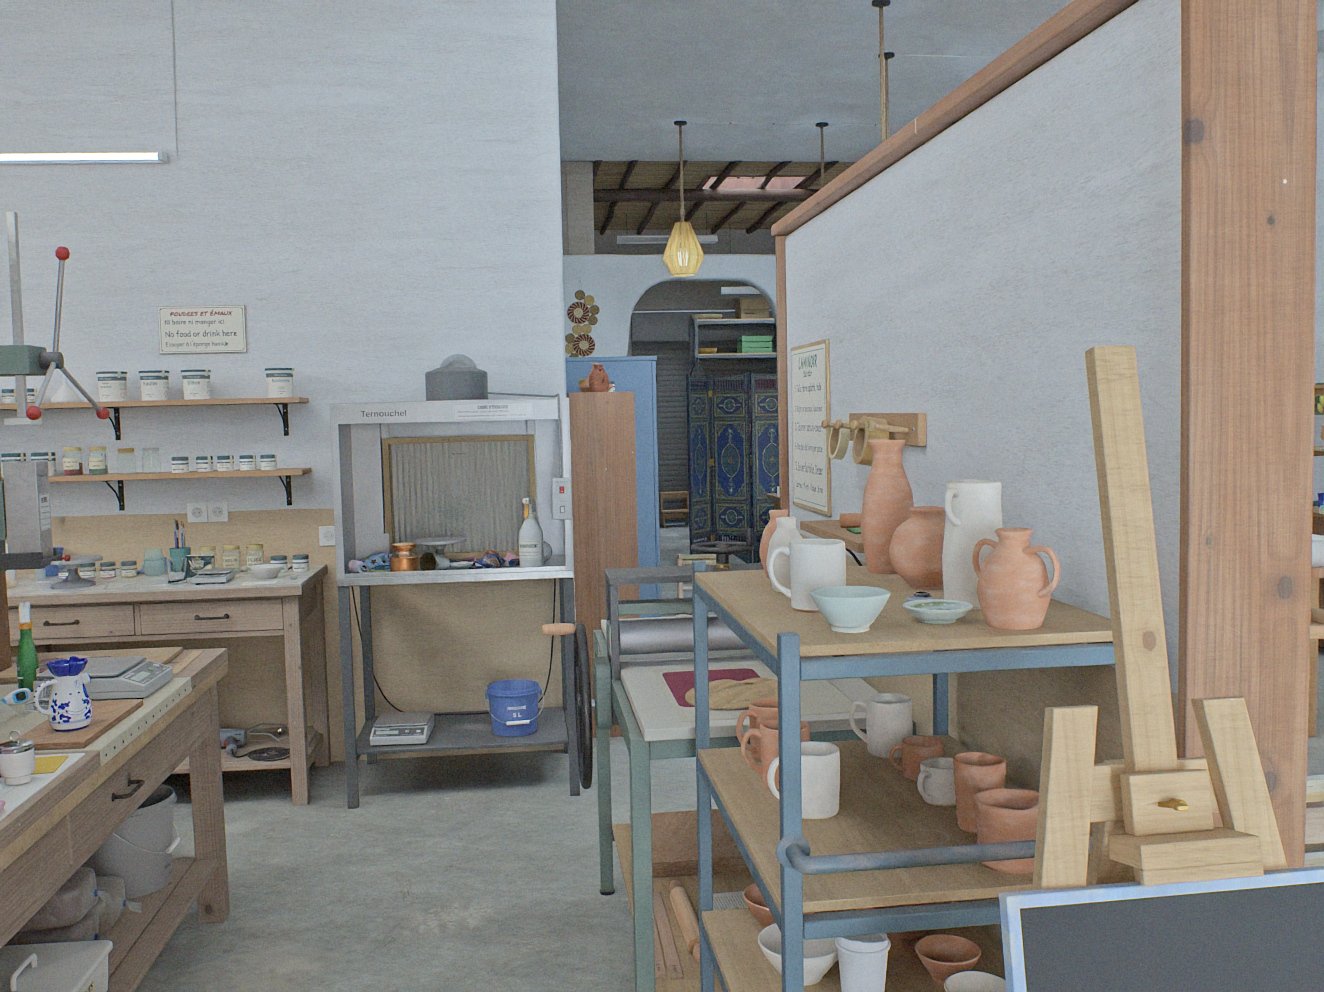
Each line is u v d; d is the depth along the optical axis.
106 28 4.855
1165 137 1.514
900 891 1.558
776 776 1.991
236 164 4.955
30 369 3.136
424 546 5.000
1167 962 0.960
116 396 4.807
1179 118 1.480
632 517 5.413
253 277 4.995
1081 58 1.730
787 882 1.500
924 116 2.303
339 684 5.155
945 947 2.012
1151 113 1.545
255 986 3.111
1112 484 1.031
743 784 2.025
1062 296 1.820
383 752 4.574
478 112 5.062
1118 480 1.032
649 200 12.249
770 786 1.852
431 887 3.757
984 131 2.099
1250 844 0.939
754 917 2.231
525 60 5.071
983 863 1.630
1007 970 0.955
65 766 2.344
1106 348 1.049
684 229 9.537
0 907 2.049
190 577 4.726
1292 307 1.443
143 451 4.814
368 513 4.945
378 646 5.164
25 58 4.824
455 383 4.826
